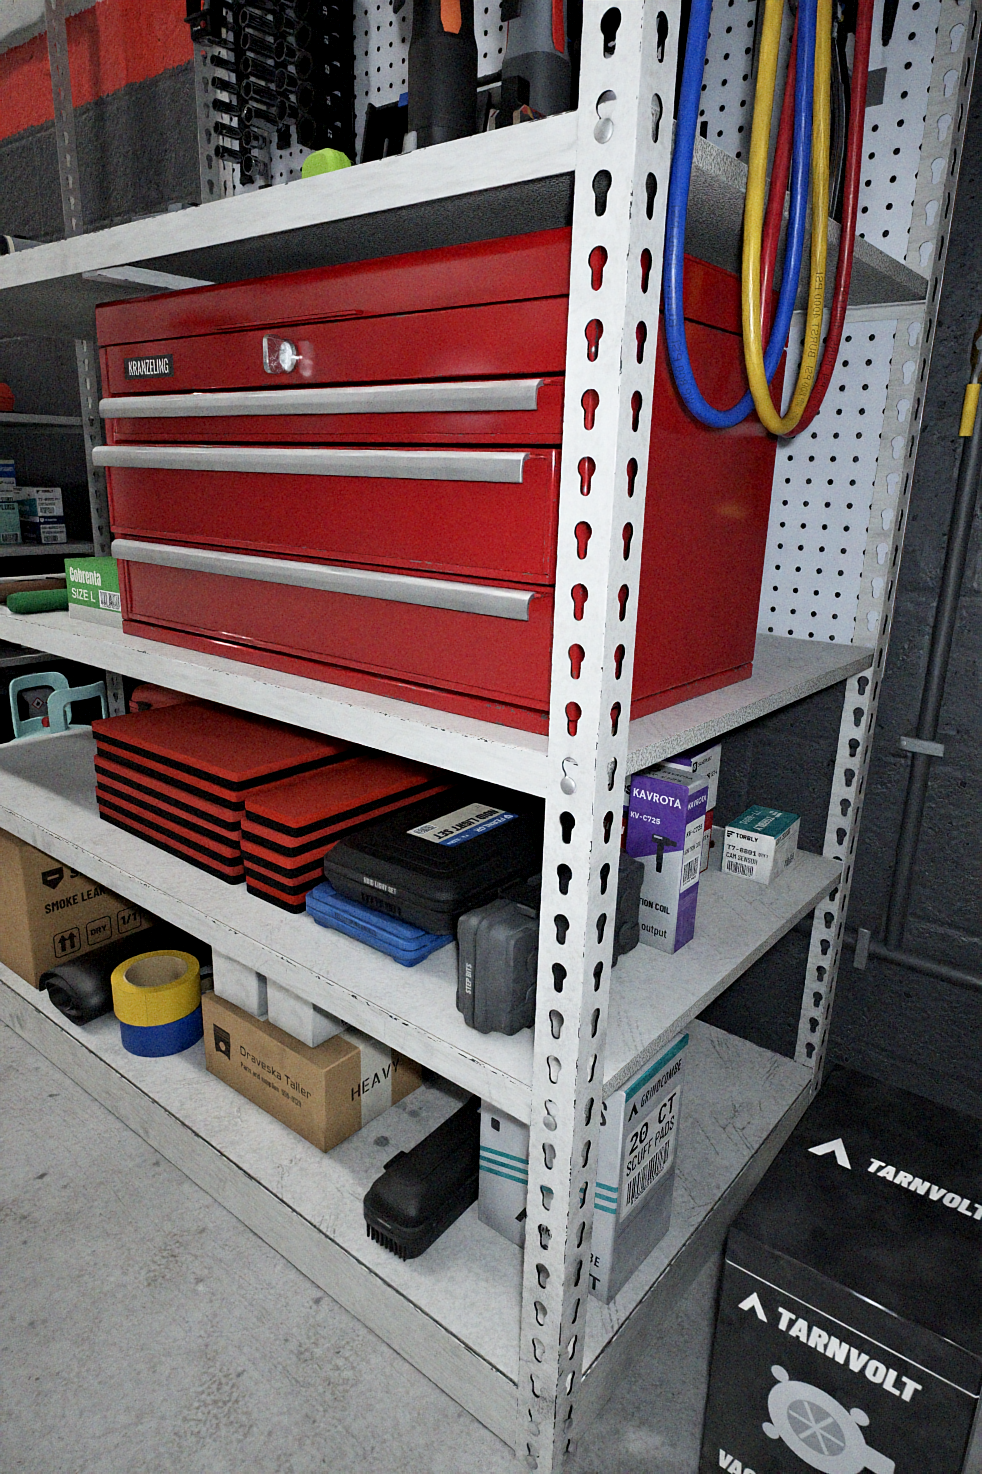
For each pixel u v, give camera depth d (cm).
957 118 88.5
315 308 72.6
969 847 110.6
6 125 211.7
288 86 140.3
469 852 88.0
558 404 60.5
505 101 56.7
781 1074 120.2
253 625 86.0
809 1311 64.0
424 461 64.4
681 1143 107.2
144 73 177.5
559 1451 77.3
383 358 69.2
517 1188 90.5
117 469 93.1
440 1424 82.3
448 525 67.0
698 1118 111.5
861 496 103.9
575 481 56.2
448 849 88.4
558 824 62.4
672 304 55.1
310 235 75.2
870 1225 67.2
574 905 63.0
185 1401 83.7
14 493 201.5
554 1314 72.7
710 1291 96.6
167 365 86.1
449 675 71.6
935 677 104.5
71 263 86.2
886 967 120.1
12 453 241.4
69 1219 103.3
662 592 71.0
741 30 102.0
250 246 79.7
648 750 65.5
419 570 71.7
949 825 111.6
